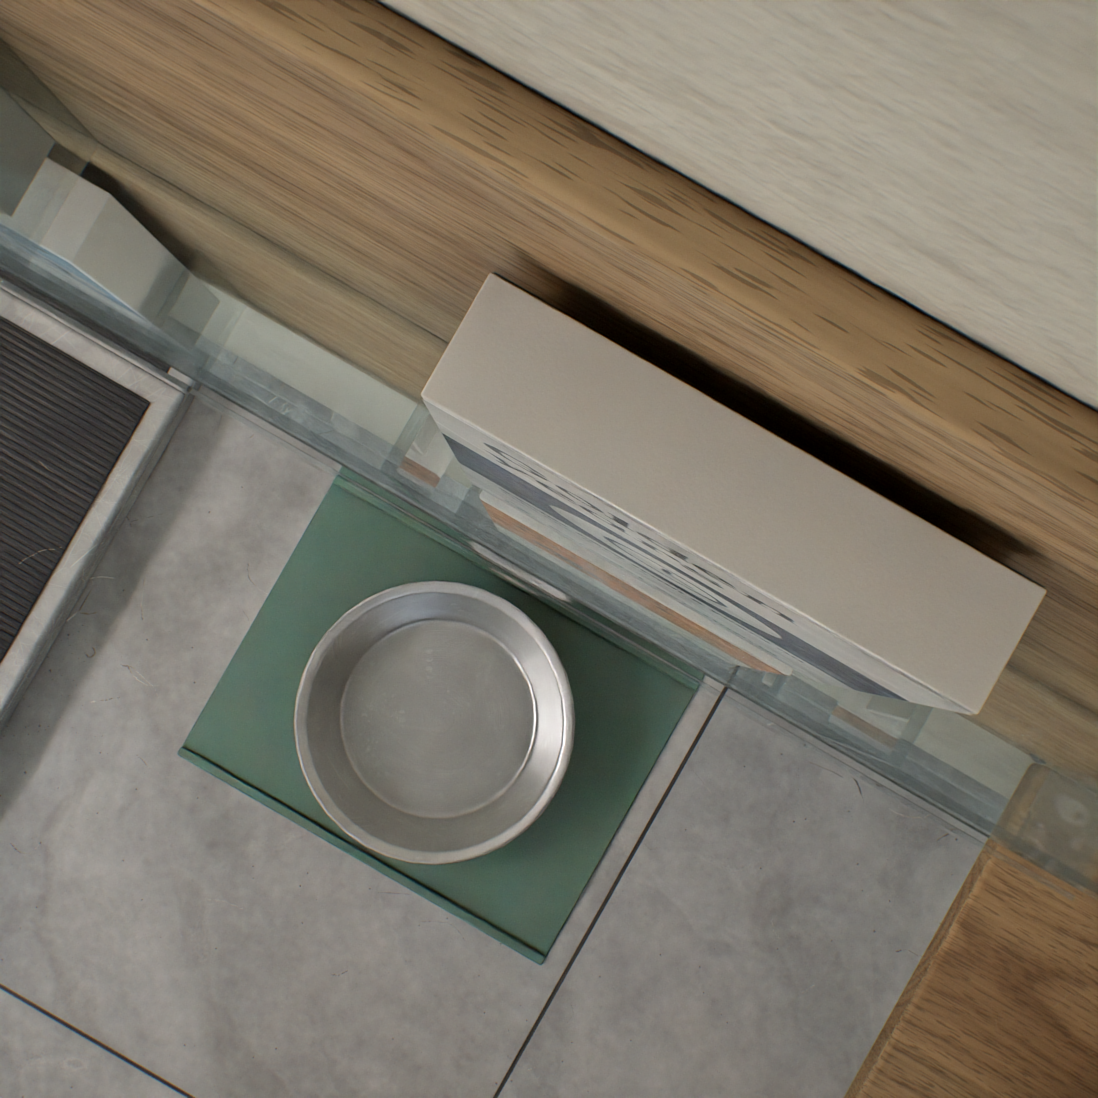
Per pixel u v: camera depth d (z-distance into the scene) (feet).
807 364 1.013
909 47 0.660
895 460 1.139
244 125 1.281
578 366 1.158
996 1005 3.434
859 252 0.941
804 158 0.845
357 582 6.077
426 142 1.007
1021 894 3.441
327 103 1.053
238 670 6.069
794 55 0.729
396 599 5.859
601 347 1.159
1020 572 1.280
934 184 0.783
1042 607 1.375
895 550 1.154
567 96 0.962
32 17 1.340
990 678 1.151
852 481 1.155
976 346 0.977
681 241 0.976
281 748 6.060
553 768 5.841
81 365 5.913
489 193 1.044
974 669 1.151
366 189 1.256
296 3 0.981
